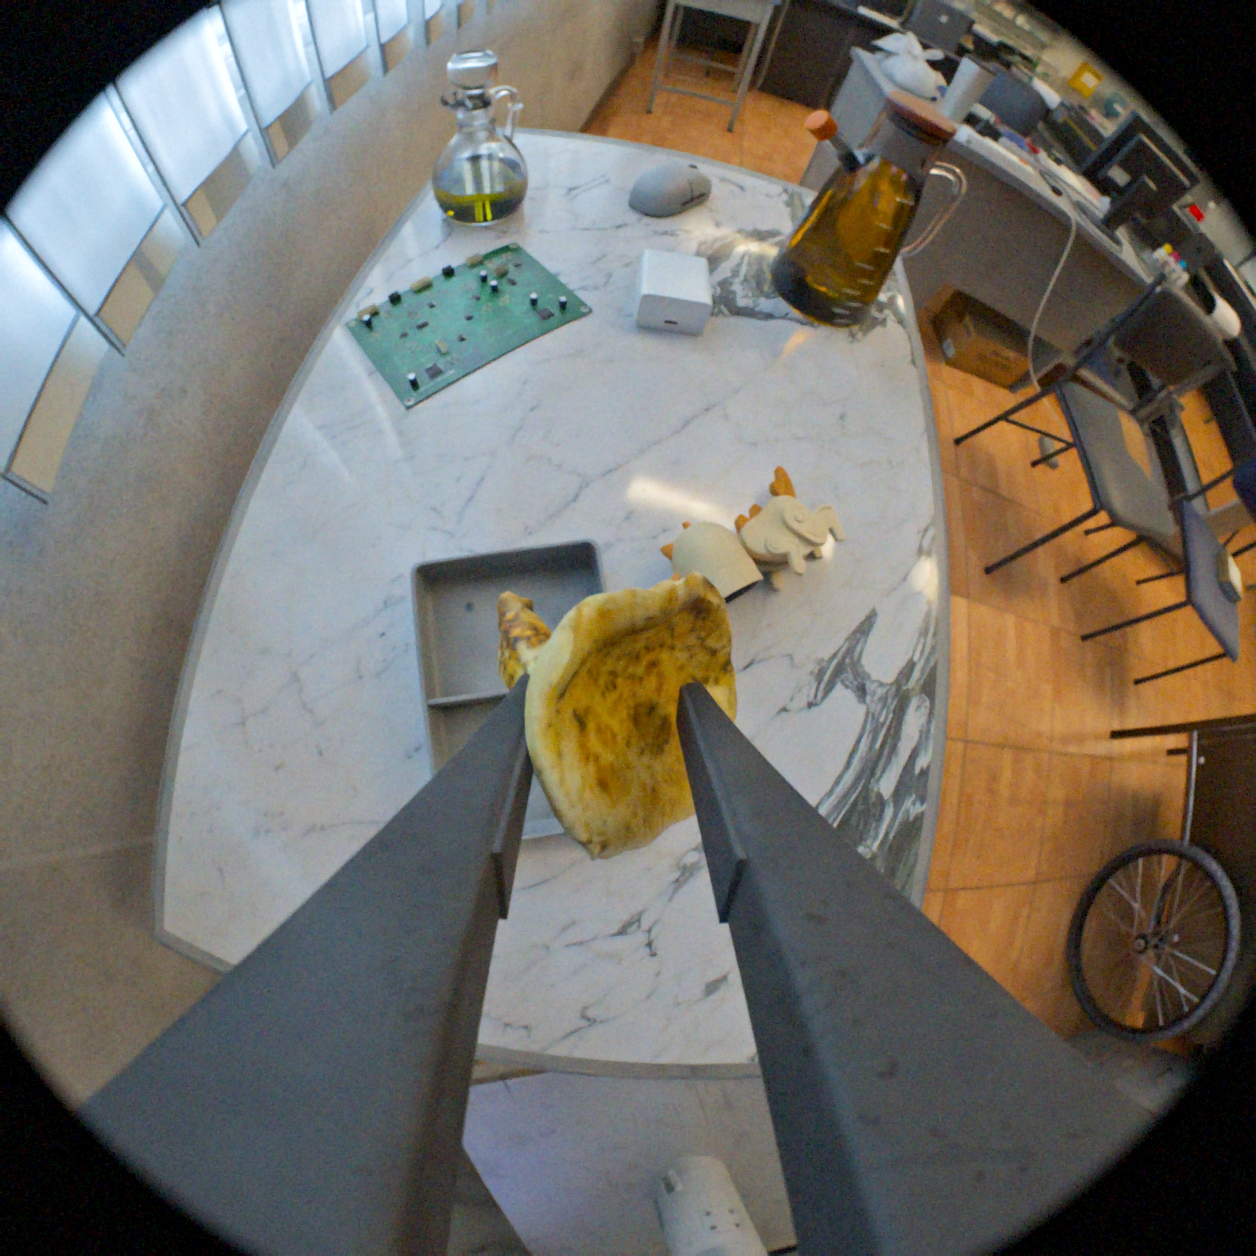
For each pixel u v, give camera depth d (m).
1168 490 1.348
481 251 0.371
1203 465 1.804
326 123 0.358
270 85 0.202
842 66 1.603
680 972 0.265
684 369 0.361
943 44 1.224
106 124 0.108
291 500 0.301
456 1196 0.476
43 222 0.103
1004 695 1.174
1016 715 1.167
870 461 0.365
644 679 0.103
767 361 0.375
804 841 0.056
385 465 0.314
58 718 0.261
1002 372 1.397
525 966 0.256
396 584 0.298
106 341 0.206
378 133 0.459
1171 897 0.764
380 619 0.292
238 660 0.273
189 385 0.357
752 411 0.360
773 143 1.716
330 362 0.328
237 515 0.294
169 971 0.378
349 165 0.443
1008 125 1.032
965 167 0.772
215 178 0.217
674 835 0.285
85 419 0.245
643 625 0.086
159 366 0.309
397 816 0.055
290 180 0.362
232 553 0.287
